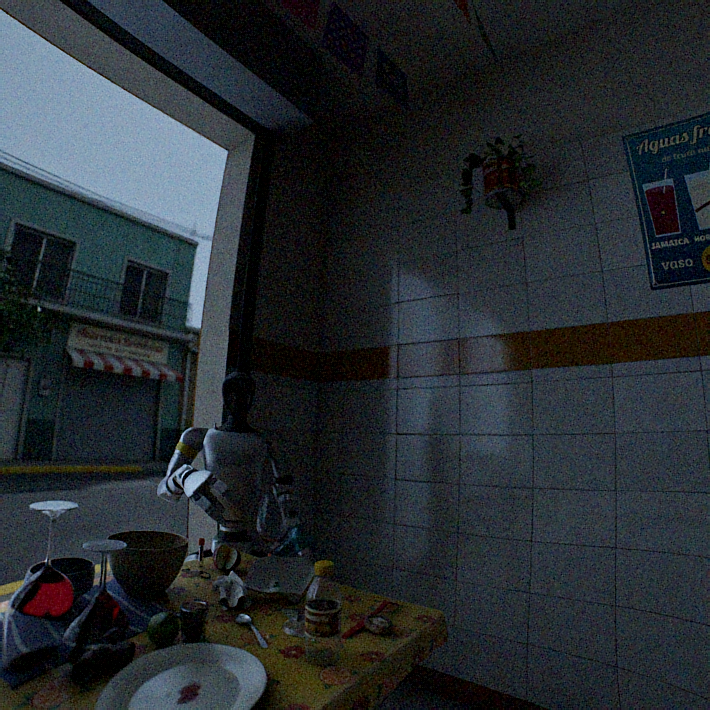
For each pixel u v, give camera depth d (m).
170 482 1.116
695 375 1.249
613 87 1.577
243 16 1.541
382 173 2.247
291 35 1.793
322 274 2.325
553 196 1.661
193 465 1.749
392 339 1.999
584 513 1.375
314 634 0.605
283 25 1.750
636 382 1.361
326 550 1.984
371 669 0.590
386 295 2.067
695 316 1.279
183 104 1.732
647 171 1.443
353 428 2.031
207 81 1.604
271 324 1.978
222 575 0.977
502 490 1.568
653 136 1.446
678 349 1.295
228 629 0.694
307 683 0.545
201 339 1.876
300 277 2.175
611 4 1.586
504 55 1.907
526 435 1.559
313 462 2.106
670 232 1.365
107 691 0.471
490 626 1.468
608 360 1.433
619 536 1.289
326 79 2.138
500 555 1.514
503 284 1.729
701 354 1.249
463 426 1.716
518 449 1.566
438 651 1.559
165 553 0.786
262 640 0.656
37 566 0.733
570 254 1.583
